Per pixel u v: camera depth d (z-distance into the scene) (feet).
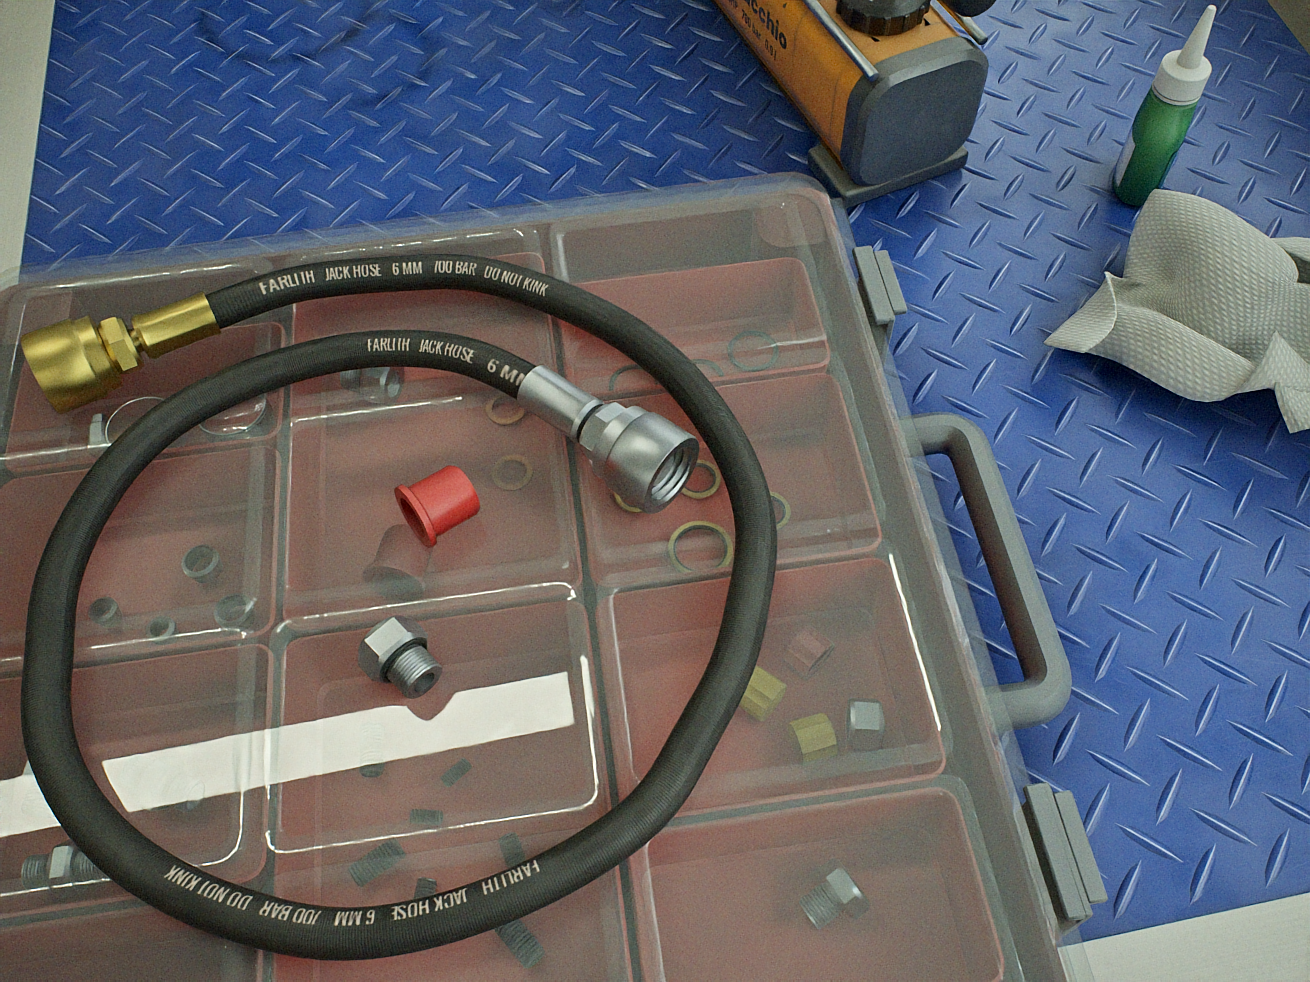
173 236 2.076
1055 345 1.809
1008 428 1.805
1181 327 1.765
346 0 2.429
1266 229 2.016
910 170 2.037
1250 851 1.455
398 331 1.594
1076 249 2.003
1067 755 1.527
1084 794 1.499
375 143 2.192
